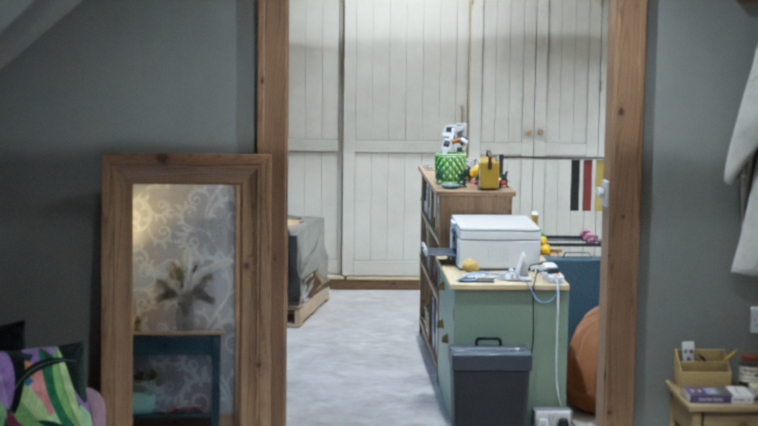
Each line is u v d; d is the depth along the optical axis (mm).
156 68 5268
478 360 6692
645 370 5466
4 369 4824
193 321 5283
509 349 6778
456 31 10072
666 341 5457
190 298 5280
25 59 5246
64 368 4920
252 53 5275
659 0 5310
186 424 5293
